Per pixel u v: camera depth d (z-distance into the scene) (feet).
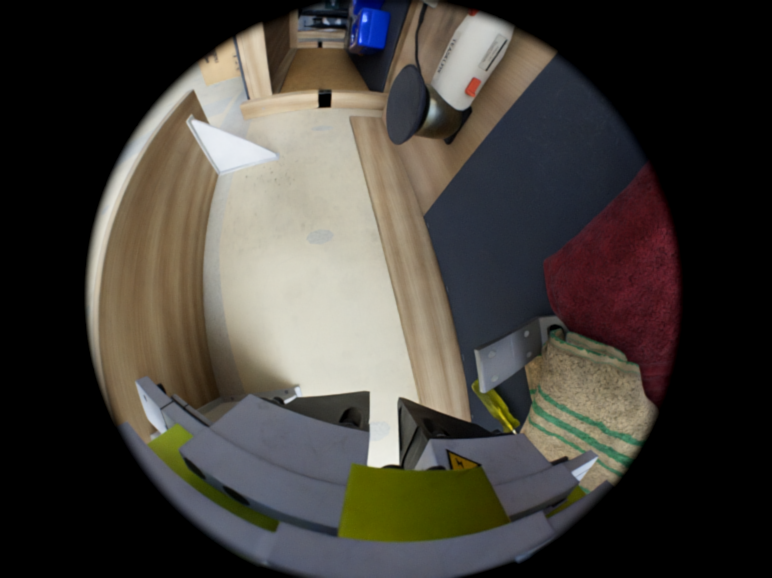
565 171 0.309
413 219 1.237
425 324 1.117
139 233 0.326
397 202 1.232
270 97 0.997
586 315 0.297
